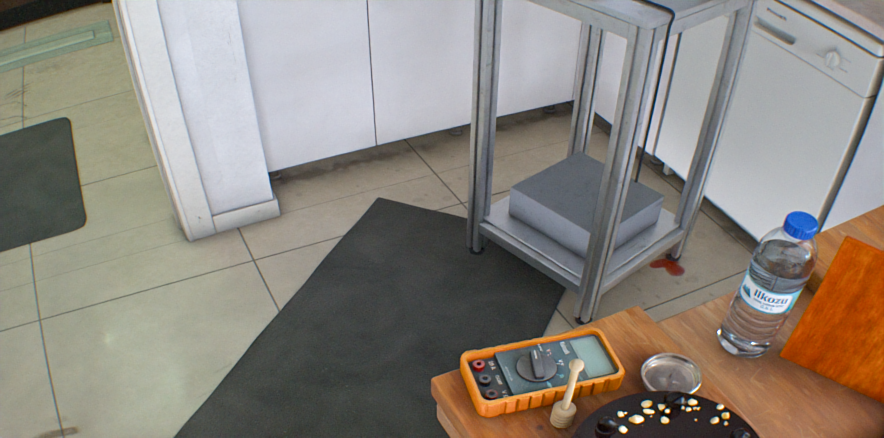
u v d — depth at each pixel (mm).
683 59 1957
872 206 1534
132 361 1732
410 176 2313
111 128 2546
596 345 735
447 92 2263
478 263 2009
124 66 2921
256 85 1965
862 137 1497
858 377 727
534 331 1821
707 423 641
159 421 1596
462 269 1991
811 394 741
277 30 1876
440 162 2370
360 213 2175
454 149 2426
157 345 1775
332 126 2171
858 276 659
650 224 1901
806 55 1552
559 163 1958
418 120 2292
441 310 1876
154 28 1597
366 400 1658
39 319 1827
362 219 2148
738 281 1956
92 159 2397
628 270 1805
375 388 1685
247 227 2125
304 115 2101
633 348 758
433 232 2105
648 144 2253
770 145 1776
